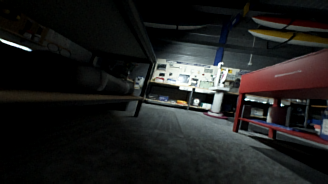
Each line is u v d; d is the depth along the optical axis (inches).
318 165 18.03
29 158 9.85
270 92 25.94
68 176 8.59
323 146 32.23
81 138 14.94
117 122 24.79
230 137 26.67
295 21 91.25
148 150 14.47
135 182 9.00
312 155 22.61
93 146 13.41
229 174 11.98
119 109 39.62
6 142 11.61
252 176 12.26
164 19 94.76
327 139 16.16
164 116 41.63
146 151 14.14
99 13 16.55
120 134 18.31
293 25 92.95
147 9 123.81
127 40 23.93
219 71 68.85
